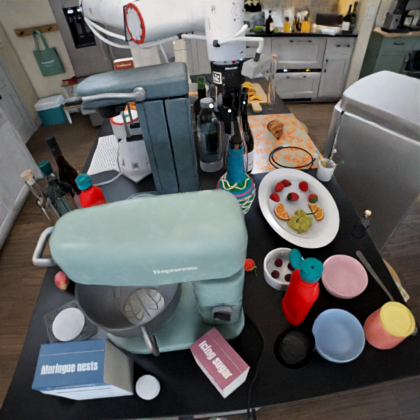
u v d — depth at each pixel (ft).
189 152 2.179
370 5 8.089
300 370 1.729
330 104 11.088
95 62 8.536
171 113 1.912
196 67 9.561
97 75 1.930
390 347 1.640
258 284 2.239
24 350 1.892
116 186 3.240
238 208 1.338
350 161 5.030
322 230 2.549
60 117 11.239
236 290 1.502
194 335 1.863
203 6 1.465
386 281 2.140
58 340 1.952
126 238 1.215
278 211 2.732
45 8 8.897
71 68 10.668
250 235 2.606
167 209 1.328
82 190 2.381
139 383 1.680
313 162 3.340
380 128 4.189
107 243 1.204
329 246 2.450
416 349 1.728
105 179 3.354
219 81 1.742
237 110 2.001
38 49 9.879
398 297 2.025
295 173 3.097
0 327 4.968
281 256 2.373
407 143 3.942
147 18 1.445
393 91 4.565
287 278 2.172
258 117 4.225
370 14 8.264
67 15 7.338
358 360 1.728
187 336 1.860
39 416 1.580
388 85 4.780
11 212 6.754
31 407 1.618
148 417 1.574
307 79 10.224
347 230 2.564
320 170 3.023
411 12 9.331
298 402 3.884
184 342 1.829
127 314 1.971
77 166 8.856
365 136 4.494
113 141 3.995
